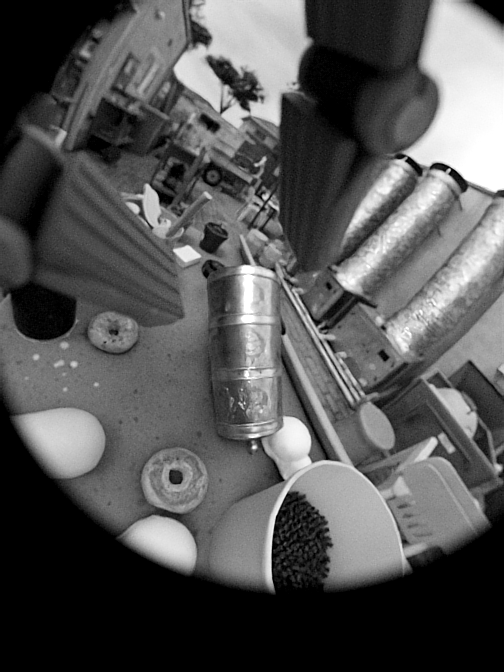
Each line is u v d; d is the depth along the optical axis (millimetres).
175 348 362
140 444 194
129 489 142
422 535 453
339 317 3012
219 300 318
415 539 456
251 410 253
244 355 282
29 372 147
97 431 138
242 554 100
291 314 2559
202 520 159
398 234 2875
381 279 3139
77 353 218
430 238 3191
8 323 155
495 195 2159
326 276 2908
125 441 184
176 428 246
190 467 195
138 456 180
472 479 889
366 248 3138
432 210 2712
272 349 311
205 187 4868
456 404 1492
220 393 267
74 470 98
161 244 54
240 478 237
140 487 152
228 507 191
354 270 3153
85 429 126
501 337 1868
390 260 2969
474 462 937
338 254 59
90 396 193
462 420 1368
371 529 156
